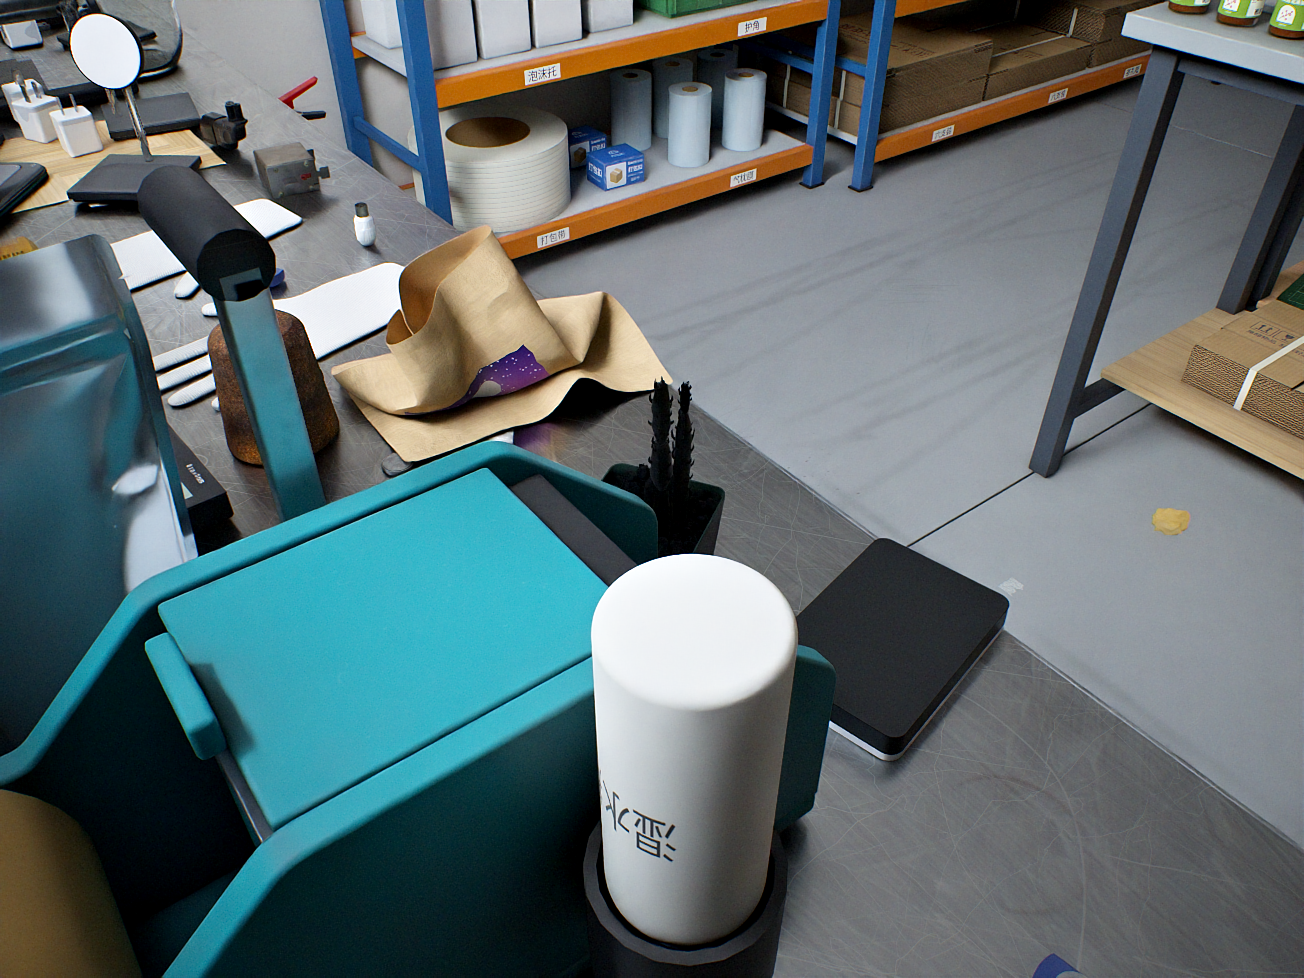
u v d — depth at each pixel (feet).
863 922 1.351
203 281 0.995
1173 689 5.010
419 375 2.054
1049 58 10.528
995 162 10.077
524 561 1.097
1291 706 4.931
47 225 2.957
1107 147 10.378
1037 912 1.362
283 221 2.940
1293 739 4.782
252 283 1.026
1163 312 7.826
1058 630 5.308
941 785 1.513
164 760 1.168
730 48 9.897
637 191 8.578
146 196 1.082
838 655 1.630
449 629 1.021
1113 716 1.610
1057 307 7.883
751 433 6.625
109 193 3.037
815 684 1.239
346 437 2.172
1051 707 1.624
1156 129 4.916
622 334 2.409
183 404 2.255
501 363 2.178
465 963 1.077
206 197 1.042
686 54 9.771
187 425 2.205
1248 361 5.825
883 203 9.339
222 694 0.958
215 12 7.180
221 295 1.013
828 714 1.308
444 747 0.908
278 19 7.449
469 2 6.982
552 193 8.053
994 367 7.231
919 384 7.064
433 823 0.913
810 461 6.400
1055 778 1.522
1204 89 11.726
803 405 6.869
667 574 0.830
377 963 0.975
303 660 0.990
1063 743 1.571
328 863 0.852
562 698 0.950
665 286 8.133
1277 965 1.308
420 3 6.526
